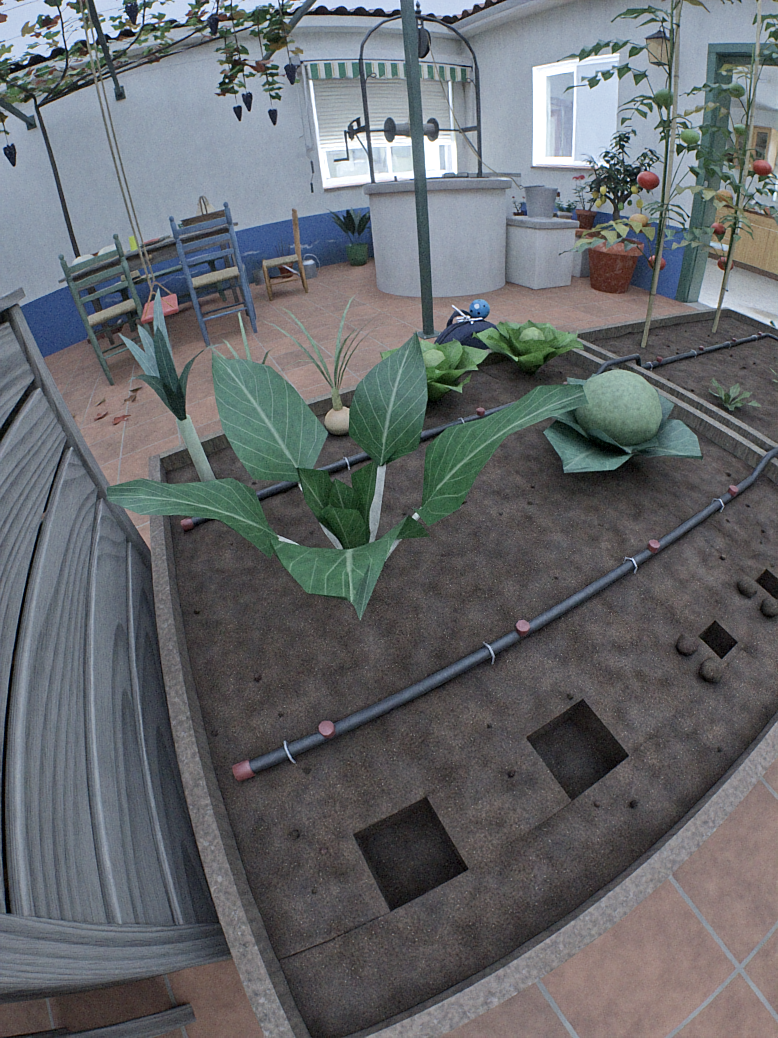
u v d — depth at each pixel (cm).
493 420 46.4
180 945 29.0
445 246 277.9
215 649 53.6
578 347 91.6
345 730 44.2
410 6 116.2
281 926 30.7
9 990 21.7
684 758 38.1
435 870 38.4
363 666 51.2
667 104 69.7
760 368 108.4
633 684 45.6
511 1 221.7
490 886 32.6
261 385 56.4
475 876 33.3
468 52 328.1
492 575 59.5
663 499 68.2
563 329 240.2
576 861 33.0
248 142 329.8
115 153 277.9
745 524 61.8
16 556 36.4
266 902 32.2
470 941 29.1
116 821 33.8
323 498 54.8
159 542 65.1
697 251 263.7
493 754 42.1
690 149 79.4
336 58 289.2
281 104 316.2
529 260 301.8
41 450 49.6
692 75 178.0
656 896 53.7
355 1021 24.0
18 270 295.5
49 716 31.9
